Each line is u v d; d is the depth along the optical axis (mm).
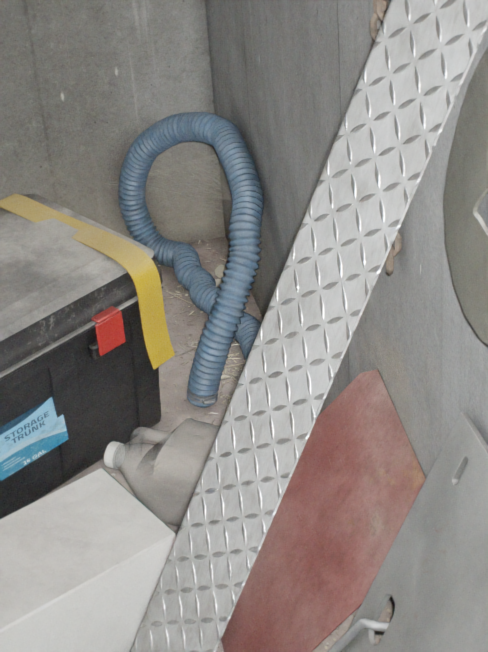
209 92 2822
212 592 1453
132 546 1918
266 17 2179
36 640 1849
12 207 2402
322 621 1810
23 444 2194
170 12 2710
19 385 2141
